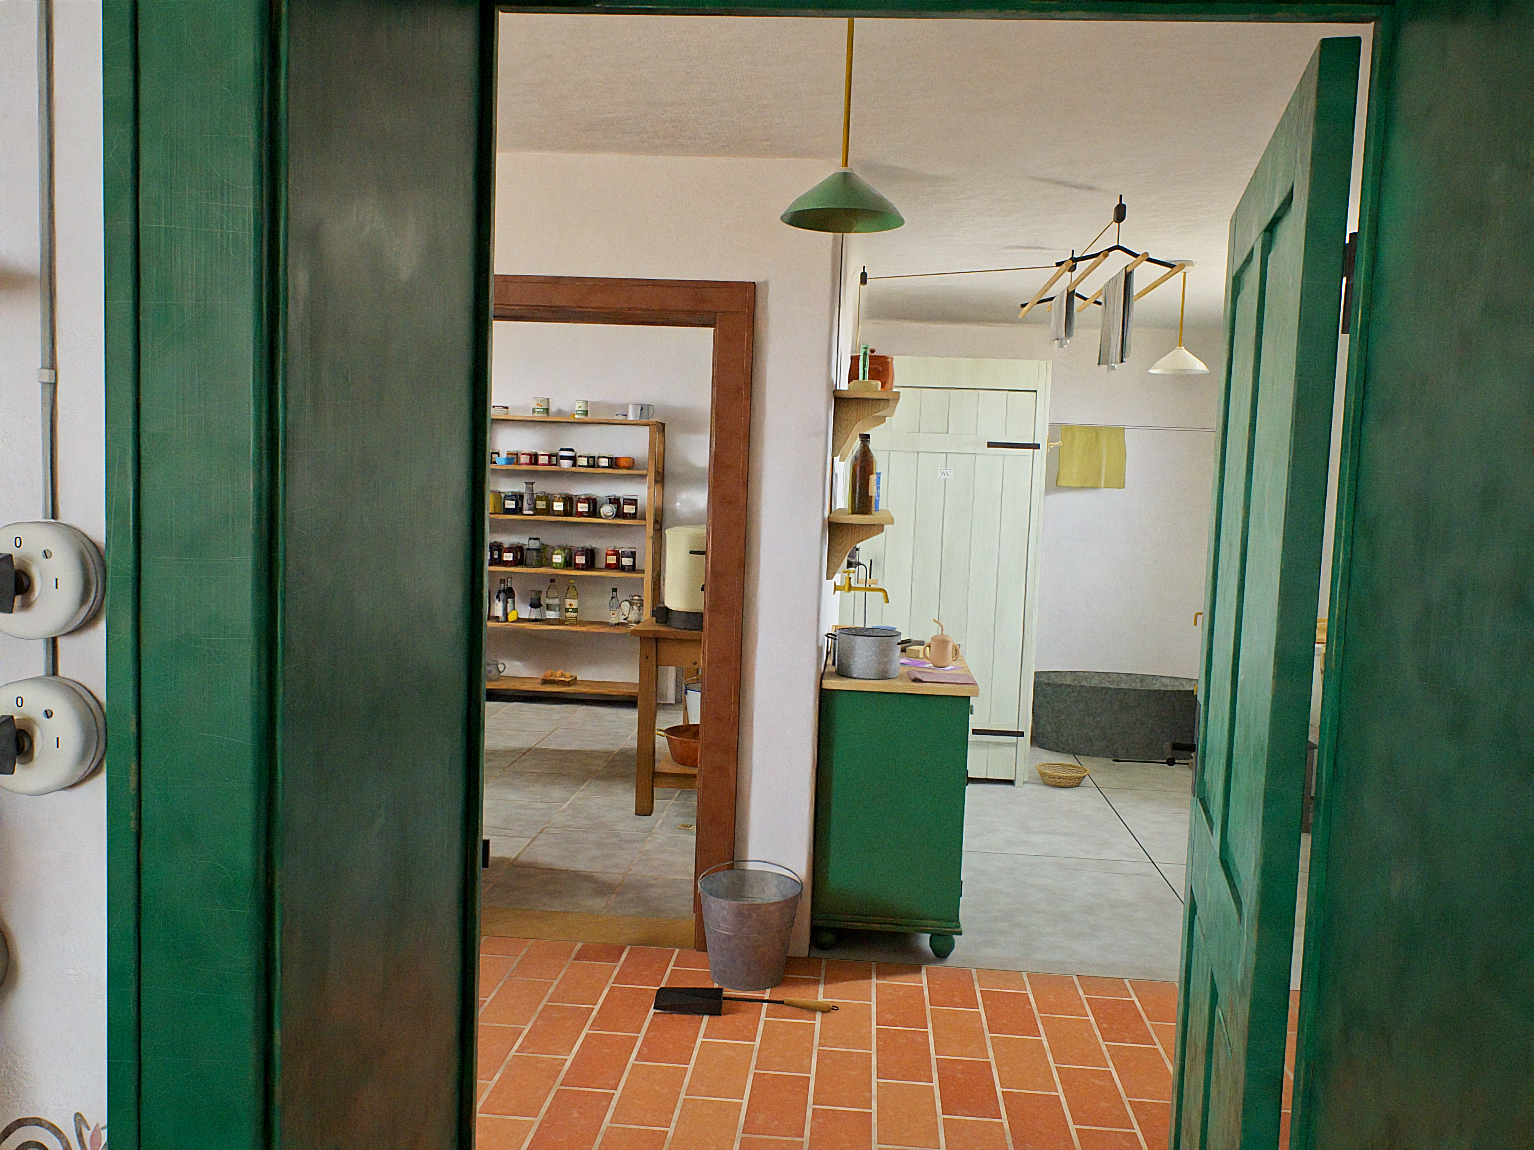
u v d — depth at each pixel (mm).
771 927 3503
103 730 889
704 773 3756
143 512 856
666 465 7787
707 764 3754
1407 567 1098
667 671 7889
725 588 3708
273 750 884
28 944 912
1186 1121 1993
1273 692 1317
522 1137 2717
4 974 909
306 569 909
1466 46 1033
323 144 906
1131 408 7139
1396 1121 1072
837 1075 3054
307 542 908
